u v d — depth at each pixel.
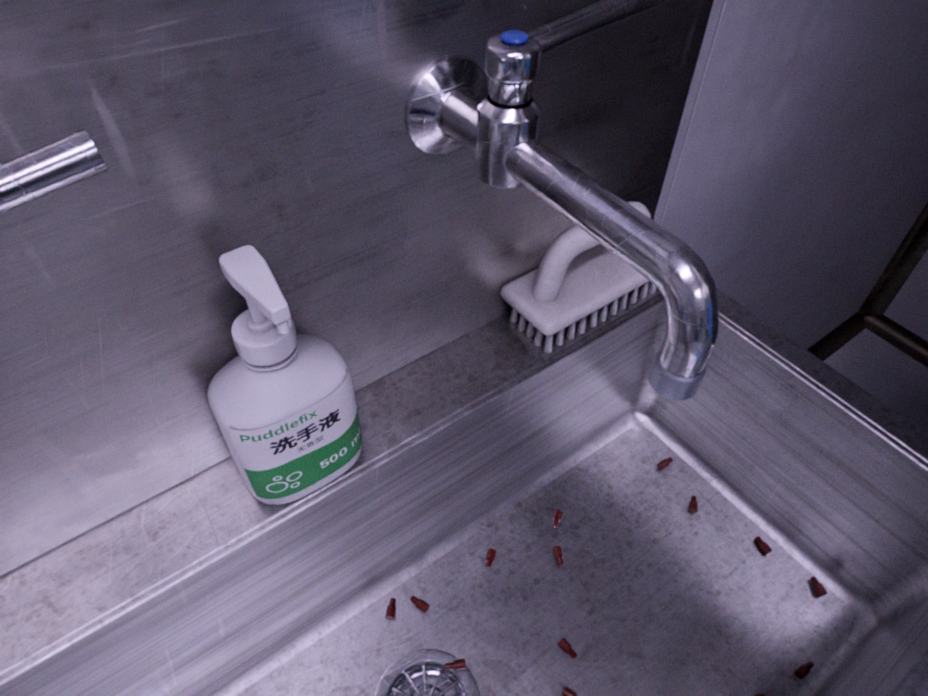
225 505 0.435
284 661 0.529
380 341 0.483
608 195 0.307
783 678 0.527
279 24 0.295
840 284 1.473
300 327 0.424
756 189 0.873
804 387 0.527
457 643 0.542
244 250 0.330
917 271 1.644
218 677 0.500
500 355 0.533
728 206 0.852
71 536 0.412
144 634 0.411
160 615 0.409
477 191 0.447
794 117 0.810
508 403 0.524
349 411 0.415
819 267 1.284
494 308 0.549
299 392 0.376
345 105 0.343
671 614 0.562
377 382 0.511
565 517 0.624
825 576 0.584
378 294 0.450
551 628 0.552
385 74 0.346
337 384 0.392
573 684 0.522
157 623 0.412
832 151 0.956
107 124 0.277
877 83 0.905
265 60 0.302
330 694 0.513
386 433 0.478
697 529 0.618
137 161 0.294
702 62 0.619
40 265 0.296
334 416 0.402
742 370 0.573
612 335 0.567
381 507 0.498
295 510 0.435
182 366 0.384
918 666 0.373
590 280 0.535
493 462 0.571
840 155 0.985
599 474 0.657
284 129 0.330
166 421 0.402
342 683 0.518
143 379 0.372
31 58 0.245
